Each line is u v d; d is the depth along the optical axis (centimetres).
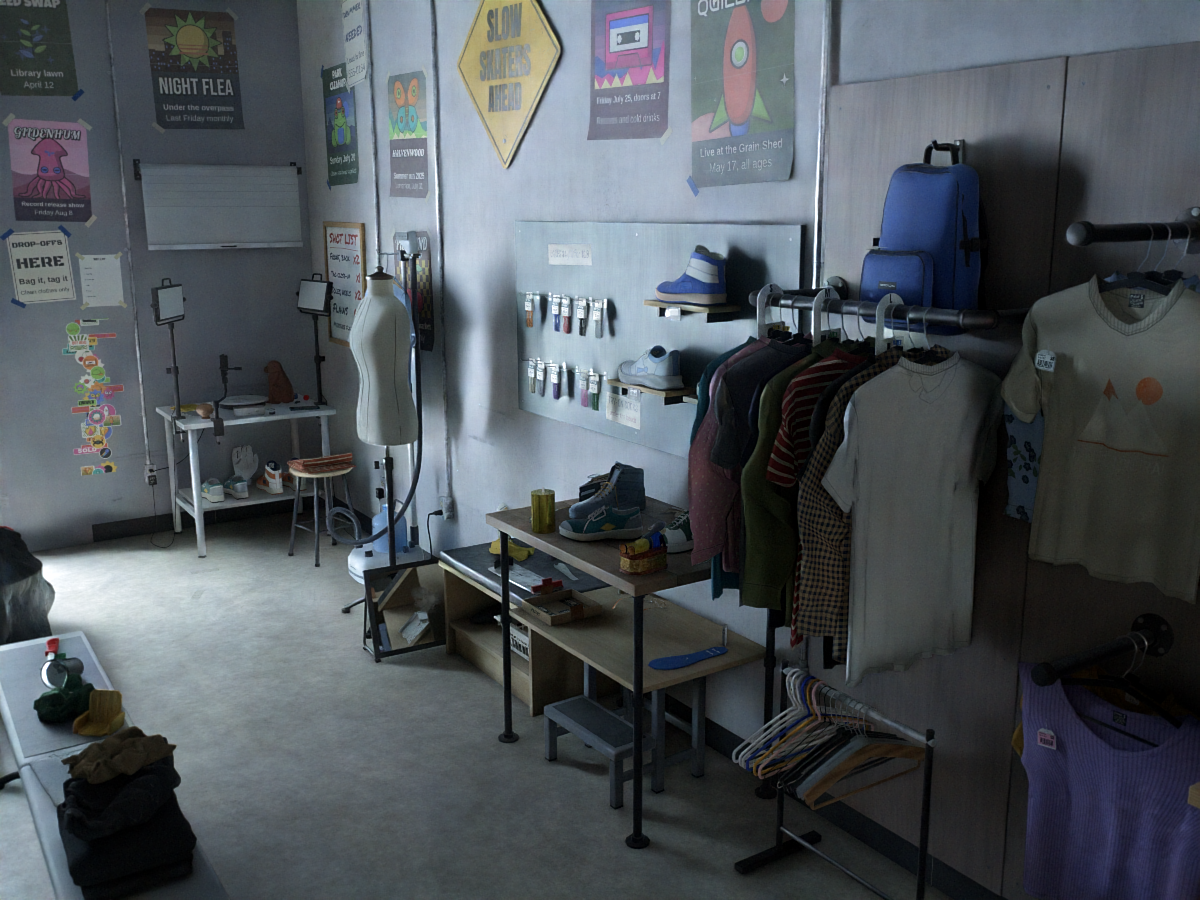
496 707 407.1
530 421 454.6
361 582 525.5
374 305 457.7
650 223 366.5
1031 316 228.5
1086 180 236.1
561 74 404.7
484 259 471.4
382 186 552.3
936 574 254.5
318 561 567.4
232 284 628.9
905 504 244.4
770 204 320.8
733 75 327.1
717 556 281.3
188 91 598.6
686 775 357.8
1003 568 265.6
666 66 353.1
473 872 306.1
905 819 302.2
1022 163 248.4
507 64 433.3
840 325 300.7
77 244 581.9
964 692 279.9
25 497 589.0
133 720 398.1
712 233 340.6
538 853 315.0
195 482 574.4
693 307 332.6
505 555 368.4
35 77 558.3
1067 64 237.1
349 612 503.5
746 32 320.5
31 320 576.2
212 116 607.5
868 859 311.5
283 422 658.8
